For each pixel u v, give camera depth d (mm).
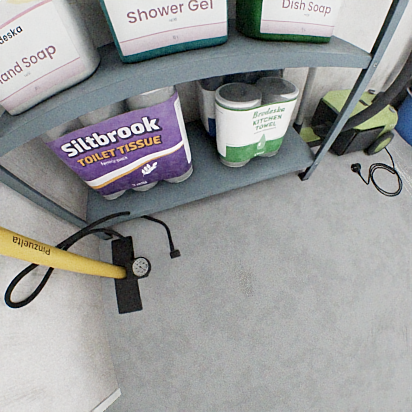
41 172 375
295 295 446
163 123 335
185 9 170
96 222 381
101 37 340
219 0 169
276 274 483
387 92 333
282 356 366
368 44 491
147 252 547
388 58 554
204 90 438
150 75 198
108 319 444
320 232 530
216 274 499
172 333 422
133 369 369
